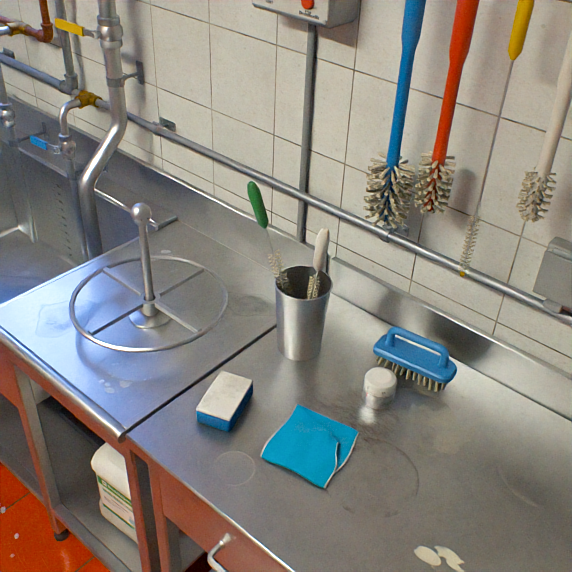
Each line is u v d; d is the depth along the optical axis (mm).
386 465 1215
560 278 1167
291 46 1399
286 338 1390
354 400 1338
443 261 1321
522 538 1110
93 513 1934
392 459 1227
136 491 1425
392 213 1305
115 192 1985
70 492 1986
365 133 1372
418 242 1405
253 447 1235
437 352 1461
